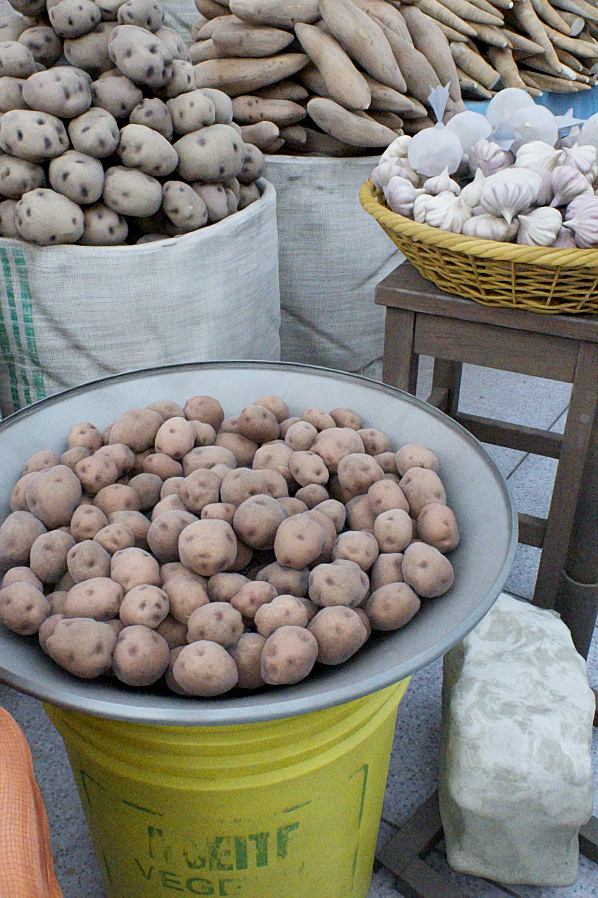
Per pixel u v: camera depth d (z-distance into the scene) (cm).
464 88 182.9
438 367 127.5
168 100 105.0
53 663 53.0
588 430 97.5
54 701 45.2
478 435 130.9
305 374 79.0
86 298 101.4
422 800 89.2
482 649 81.9
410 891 79.2
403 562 56.4
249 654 51.1
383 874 82.3
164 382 78.7
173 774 56.8
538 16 197.9
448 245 85.4
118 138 99.4
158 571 55.2
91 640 49.4
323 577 53.7
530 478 141.0
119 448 67.3
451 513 60.4
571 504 102.9
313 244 142.4
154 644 50.8
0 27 109.6
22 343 104.6
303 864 64.8
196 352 109.6
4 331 104.5
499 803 71.8
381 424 74.5
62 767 92.8
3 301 102.3
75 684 49.9
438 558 55.9
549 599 110.9
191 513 63.0
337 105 129.6
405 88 136.4
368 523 63.4
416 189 93.5
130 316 103.6
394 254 148.8
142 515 62.2
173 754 55.6
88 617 52.7
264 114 136.2
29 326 103.0
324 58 130.1
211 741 53.8
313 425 71.0
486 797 71.8
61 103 96.4
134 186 99.3
